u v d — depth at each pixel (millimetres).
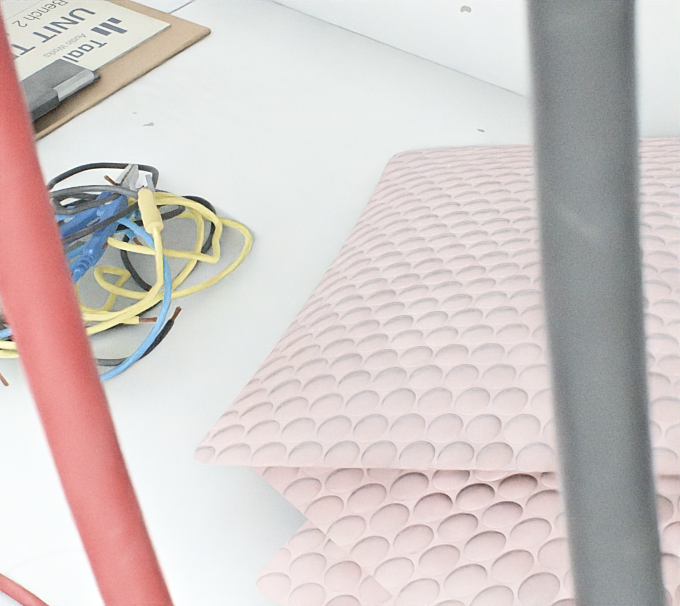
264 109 686
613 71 56
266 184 642
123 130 673
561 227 60
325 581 462
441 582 437
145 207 564
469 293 513
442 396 468
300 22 747
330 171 649
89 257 555
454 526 451
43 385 89
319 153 659
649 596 68
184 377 549
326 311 530
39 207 84
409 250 553
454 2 692
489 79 701
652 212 543
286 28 742
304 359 504
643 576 67
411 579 440
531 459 438
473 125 676
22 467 515
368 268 549
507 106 688
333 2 737
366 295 531
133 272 589
